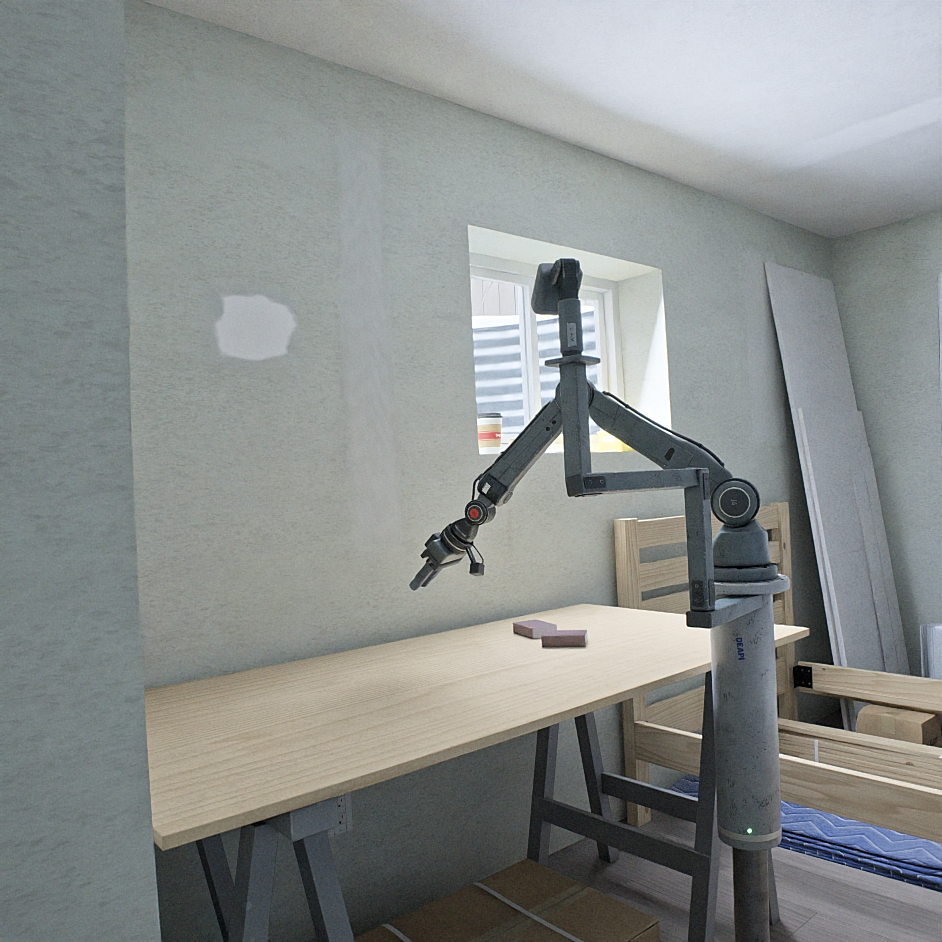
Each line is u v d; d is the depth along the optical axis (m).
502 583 2.223
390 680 1.540
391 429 2.005
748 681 1.390
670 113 2.312
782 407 3.286
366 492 1.949
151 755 1.141
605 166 2.609
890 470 3.490
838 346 3.532
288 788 0.995
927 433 3.363
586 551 2.455
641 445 1.492
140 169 1.623
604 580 2.503
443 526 2.098
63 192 0.699
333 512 1.886
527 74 2.052
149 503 1.608
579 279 1.124
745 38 1.906
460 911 1.667
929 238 3.328
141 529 1.595
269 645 1.763
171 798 0.972
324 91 1.921
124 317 0.730
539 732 2.096
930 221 3.321
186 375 1.671
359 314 1.959
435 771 2.042
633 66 2.030
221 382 1.720
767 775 1.389
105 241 0.722
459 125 2.201
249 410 1.760
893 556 3.488
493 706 1.326
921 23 1.844
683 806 2.003
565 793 2.348
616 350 2.908
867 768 2.574
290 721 1.291
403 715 1.299
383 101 2.035
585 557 2.451
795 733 2.778
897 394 3.457
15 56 0.675
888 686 2.810
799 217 3.335
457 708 1.325
